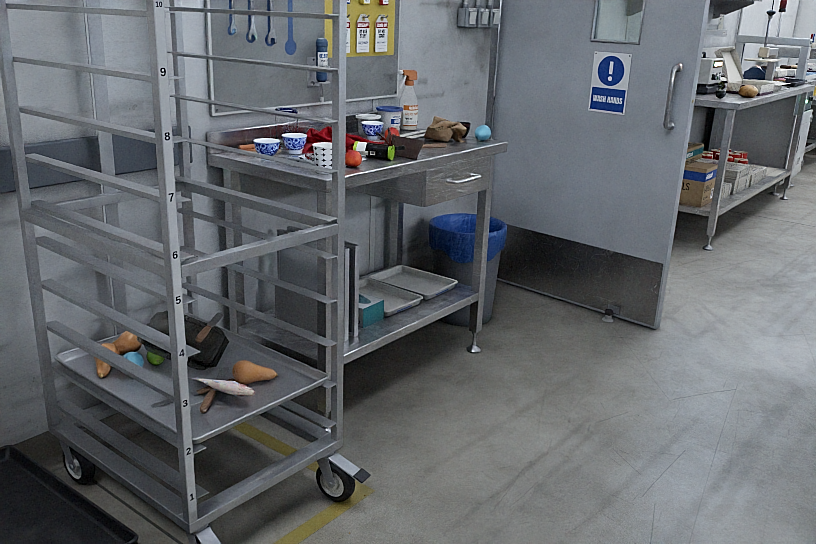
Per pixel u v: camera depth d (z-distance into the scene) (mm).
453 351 3217
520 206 3855
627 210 3462
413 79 3082
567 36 3472
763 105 6146
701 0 3041
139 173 2351
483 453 2490
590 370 3091
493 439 2572
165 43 1469
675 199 3298
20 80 2007
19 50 1987
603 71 3389
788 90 5315
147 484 1960
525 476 2375
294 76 2732
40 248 2157
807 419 2771
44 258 2174
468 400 2821
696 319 3648
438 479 2344
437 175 2662
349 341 2628
